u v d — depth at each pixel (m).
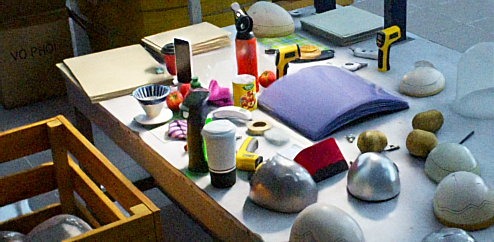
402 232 2.026
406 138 2.484
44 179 2.522
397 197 2.177
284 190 2.115
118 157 3.945
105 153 3.987
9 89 4.462
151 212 1.983
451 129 2.528
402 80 2.797
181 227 3.369
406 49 3.160
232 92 2.844
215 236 3.037
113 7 4.400
